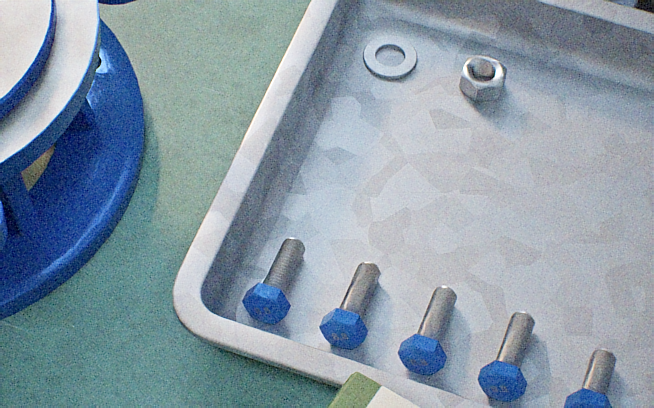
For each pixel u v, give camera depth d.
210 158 0.678
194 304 0.601
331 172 0.671
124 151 0.662
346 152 0.677
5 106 0.592
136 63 0.706
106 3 0.643
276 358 0.589
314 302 0.634
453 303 0.629
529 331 0.620
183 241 0.653
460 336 0.627
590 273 0.646
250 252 0.645
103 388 0.614
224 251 0.623
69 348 0.623
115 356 0.622
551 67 0.707
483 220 0.659
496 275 0.644
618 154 0.681
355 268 0.644
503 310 0.635
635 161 0.679
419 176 0.671
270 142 0.647
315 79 0.685
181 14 0.724
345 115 0.688
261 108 0.656
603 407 0.593
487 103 0.695
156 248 0.651
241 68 0.707
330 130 0.683
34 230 0.639
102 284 0.640
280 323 0.628
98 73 0.686
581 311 0.636
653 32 0.687
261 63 0.709
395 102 0.693
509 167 0.675
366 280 0.629
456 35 0.716
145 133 0.684
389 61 0.706
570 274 0.646
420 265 0.646
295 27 0.721
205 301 0.613
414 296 0.637
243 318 0.629
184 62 0.708
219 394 0.614
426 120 0.688
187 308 0.600
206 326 0.596
